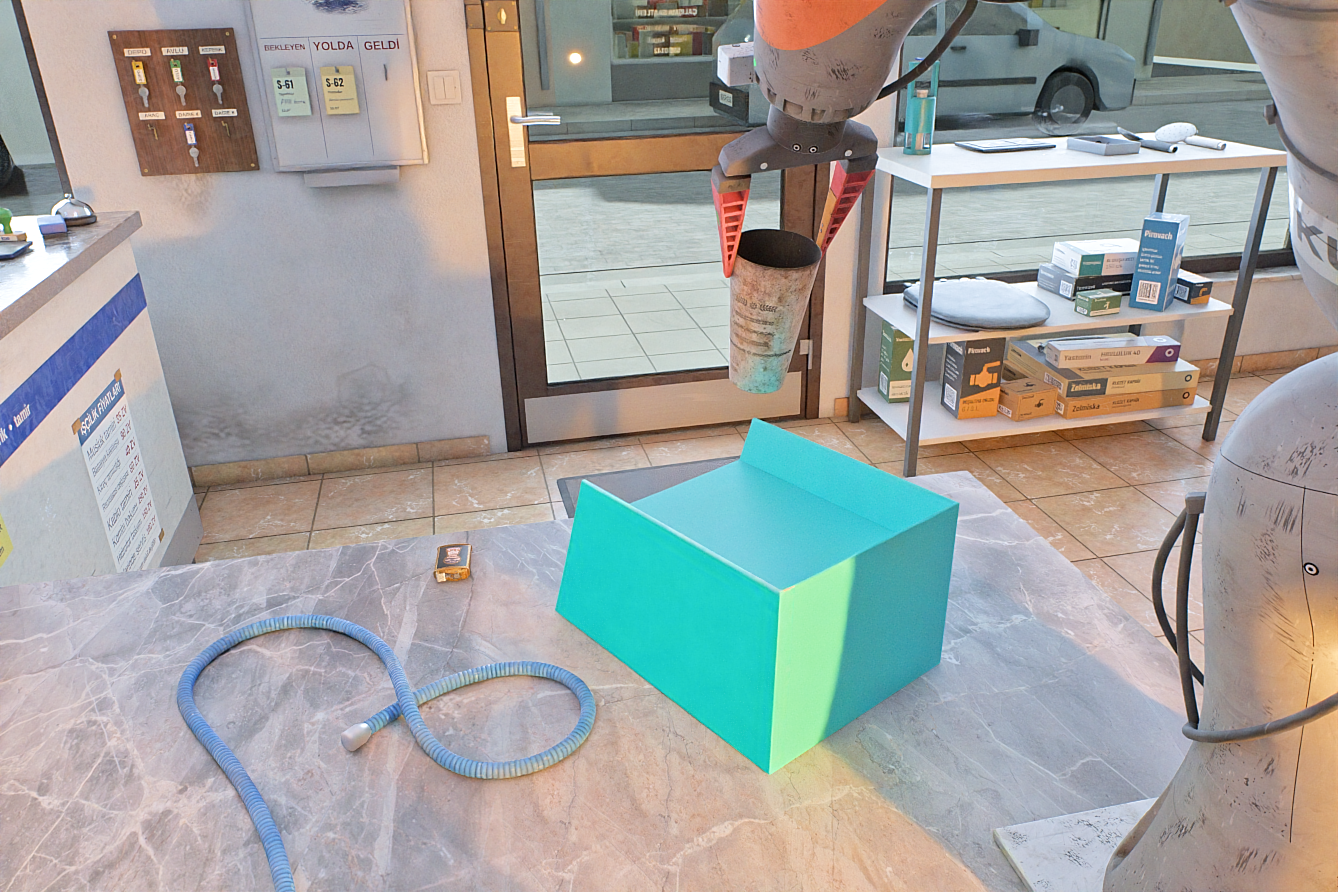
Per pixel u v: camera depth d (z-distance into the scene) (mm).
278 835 815
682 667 947
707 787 871
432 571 1208
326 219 2812
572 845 814
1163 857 680
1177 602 673
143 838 831
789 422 3399
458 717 962
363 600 1153
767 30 678
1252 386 3612
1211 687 636
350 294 2912
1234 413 3392
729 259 876
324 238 2832
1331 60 325
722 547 996
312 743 933
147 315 2348
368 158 2758
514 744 926
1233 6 348
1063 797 851
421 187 2833
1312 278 444
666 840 817
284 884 766
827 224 874
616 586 1005
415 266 2920
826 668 887
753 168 780
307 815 850
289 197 2767
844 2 625
